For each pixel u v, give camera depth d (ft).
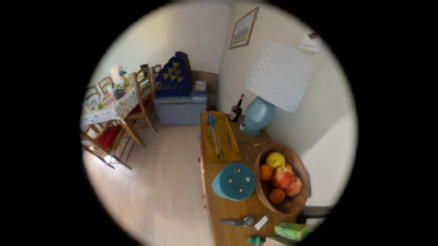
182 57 2.269
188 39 3.120
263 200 0.491
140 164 2.519
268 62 0.528
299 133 0.912
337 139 0.369
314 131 0.679
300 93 0.539
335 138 0.395
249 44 1.670
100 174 1.223
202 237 1.331
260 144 1.234
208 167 0.851
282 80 0.524
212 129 1.207
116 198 1.125
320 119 0.587
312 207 0.432
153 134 3.721
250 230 0.418
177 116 3.886
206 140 1.091
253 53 1.635
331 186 0.316
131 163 2.369
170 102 3.237
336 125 0.383
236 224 0.447
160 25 1.789
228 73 3.542
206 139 1.102
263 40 1.152
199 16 1.991
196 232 1.435
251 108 1.092
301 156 0.852
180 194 2.290
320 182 0.479
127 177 1.918
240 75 2.504
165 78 2.541
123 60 2.320
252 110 1.076
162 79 2.504
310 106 0.708
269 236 0.341
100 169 1.346
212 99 5.847
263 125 1.100
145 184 2.087
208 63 4.734
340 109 0.315
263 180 0.803
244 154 1.054
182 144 3.770
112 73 2.415
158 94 2.945
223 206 0.589
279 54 0.420
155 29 1.871
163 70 2.251
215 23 2.524
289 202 0.534
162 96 3.053
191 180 2.760
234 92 3.079
